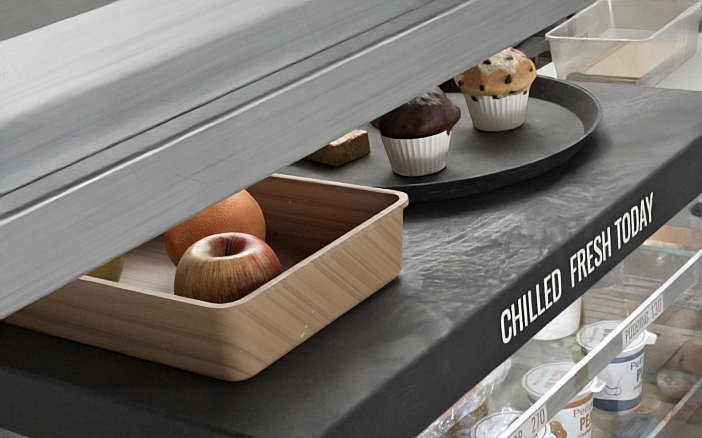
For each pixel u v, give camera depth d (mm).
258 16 592
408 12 680
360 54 623
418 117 1173
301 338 934
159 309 904
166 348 918
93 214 505
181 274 925
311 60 615
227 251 937
